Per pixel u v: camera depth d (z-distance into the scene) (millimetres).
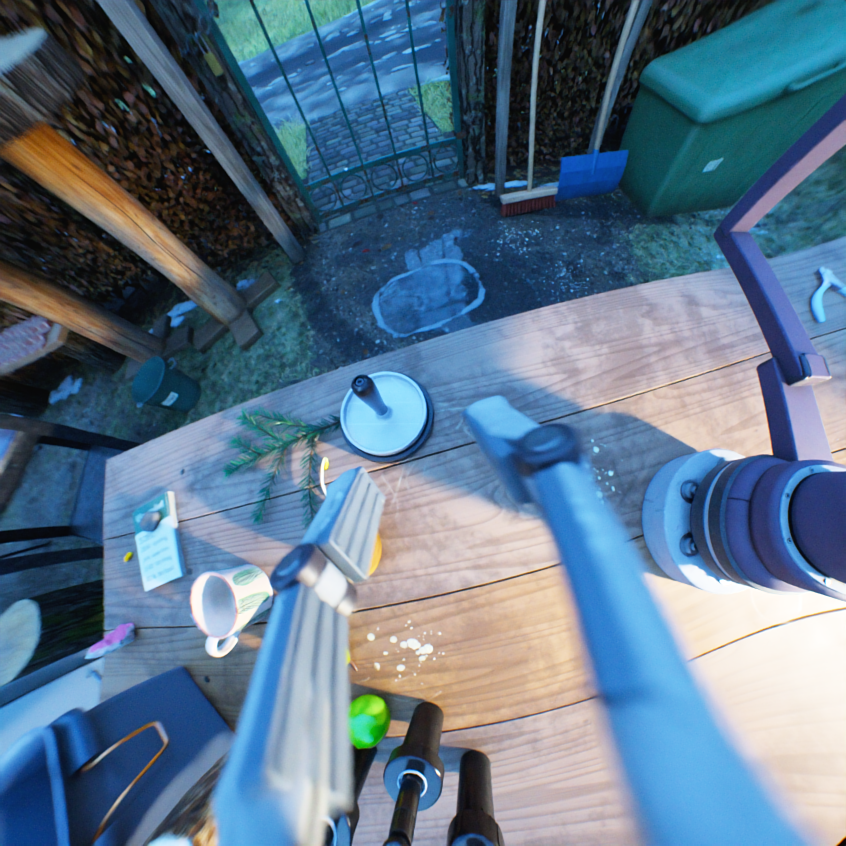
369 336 1339
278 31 3816
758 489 174
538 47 771
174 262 1041
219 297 1315
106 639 319
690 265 1190
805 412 186
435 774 179
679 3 916
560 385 359
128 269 1692
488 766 234
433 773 180
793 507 147
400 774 182
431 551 329
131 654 343
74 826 179
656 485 290
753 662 230
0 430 717
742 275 226
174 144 972
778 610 238
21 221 1022
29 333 1265
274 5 4569
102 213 750
